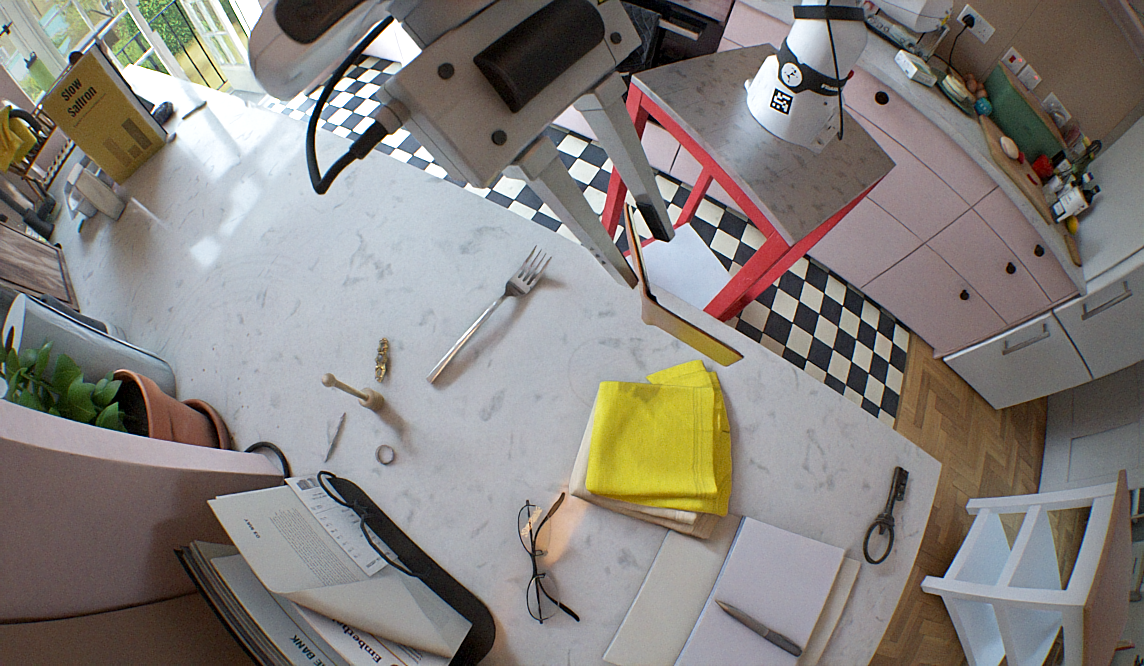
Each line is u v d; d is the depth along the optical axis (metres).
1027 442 1.273
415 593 0.308
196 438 0.305
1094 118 0.395
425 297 0.433
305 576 0.225
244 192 0.478
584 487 0.363
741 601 0.327
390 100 0.128
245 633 0.174
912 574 1.094
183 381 0.383
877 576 0.343
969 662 0.803
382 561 0.314
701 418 0.383
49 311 0.179
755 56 0.642
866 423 0.406
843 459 0.391
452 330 0.423
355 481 0.367
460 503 0.368
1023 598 0.528
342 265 0.442
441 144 0.142
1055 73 0.455
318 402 0.390
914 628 1.005
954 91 0.694
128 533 0.157
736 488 0.381
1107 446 0.707
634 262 0.269
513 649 0.321
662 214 0.233
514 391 0.405
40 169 0.498
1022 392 1.079
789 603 0.324
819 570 0.335
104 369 0.252
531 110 0.149
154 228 0.457
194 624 0.199
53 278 0.351
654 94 0.575
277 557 0.218
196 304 0.418
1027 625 0.558
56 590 0.074
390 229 0.460
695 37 0.912
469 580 0.343
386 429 0.386
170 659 0.141
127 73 0.685
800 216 0.511
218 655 0.190
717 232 1.534
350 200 0.473
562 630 0.330
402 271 0.442
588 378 0.413
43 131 0.374
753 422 0.404
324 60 0.109
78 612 0.090
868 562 0.342
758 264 0.592
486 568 0.348
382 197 0.475
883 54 0.726
